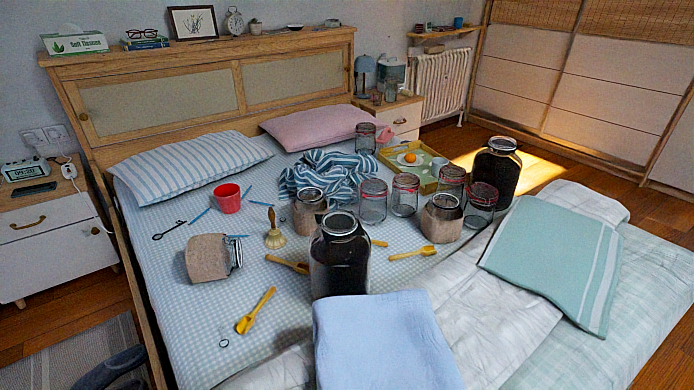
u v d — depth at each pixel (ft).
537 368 2.804
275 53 6.772
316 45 7.157
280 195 5.202
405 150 6.357
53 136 5.821
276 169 5.903
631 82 8.226
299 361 2.620
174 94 6.067
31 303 5.799
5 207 4.856
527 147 10.528
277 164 6.045
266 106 7.191
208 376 2.978
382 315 2.802
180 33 6.062
